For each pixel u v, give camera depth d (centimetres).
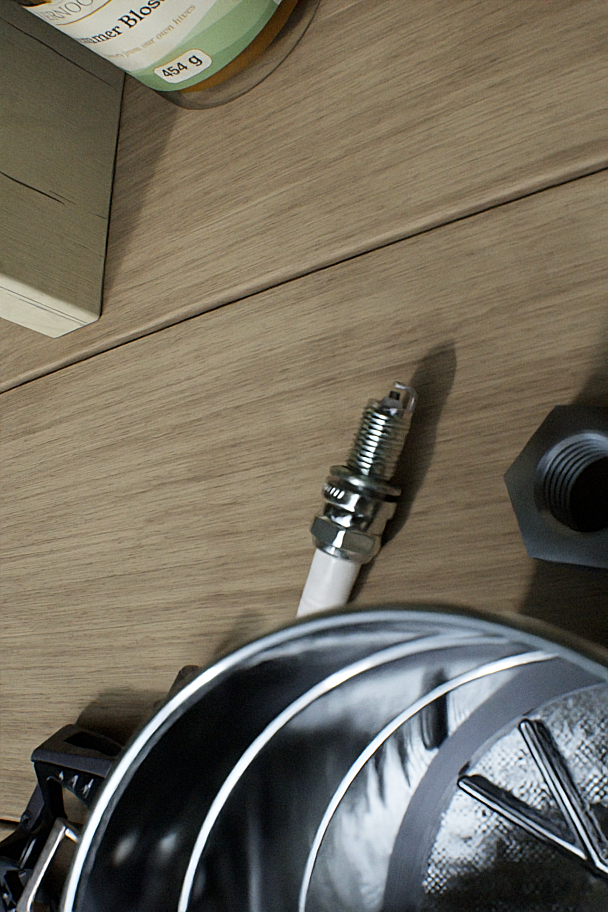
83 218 30.8
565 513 18.7
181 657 25.1
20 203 28.8
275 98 28.1
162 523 26.7
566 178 21.4
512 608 19.5
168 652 25.4
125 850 12.7
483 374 21.3
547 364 20.3
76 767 24.0
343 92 26.3
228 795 13.7
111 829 12.4
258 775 14.1
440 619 9.7
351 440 23.2
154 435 27.8
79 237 30.6
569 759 17.1
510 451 20.4
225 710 12.4
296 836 15.6
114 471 28.6
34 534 30.4
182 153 30.3
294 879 15.8
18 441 32.2
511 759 17.8
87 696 27.0
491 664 14.6
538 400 20.3
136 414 28.5
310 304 25.1
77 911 12.2
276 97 28.0
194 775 13.1
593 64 21.2
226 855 14.4
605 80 21.0
